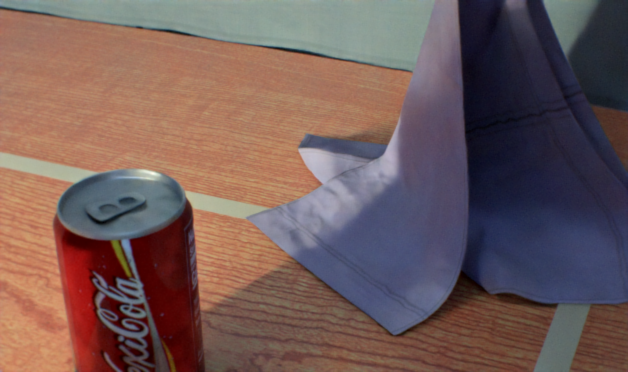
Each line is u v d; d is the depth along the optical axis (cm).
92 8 101.4
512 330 62.3
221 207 73.3
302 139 81.7
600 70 86.3
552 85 63.0
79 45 97.2
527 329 62.3
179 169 77.7
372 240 69.4
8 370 58.4
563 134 64.8
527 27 62.3
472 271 65.6
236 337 61.4
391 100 87.7
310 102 87.1
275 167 78.0
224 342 61.0
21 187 75.3
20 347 60.1
